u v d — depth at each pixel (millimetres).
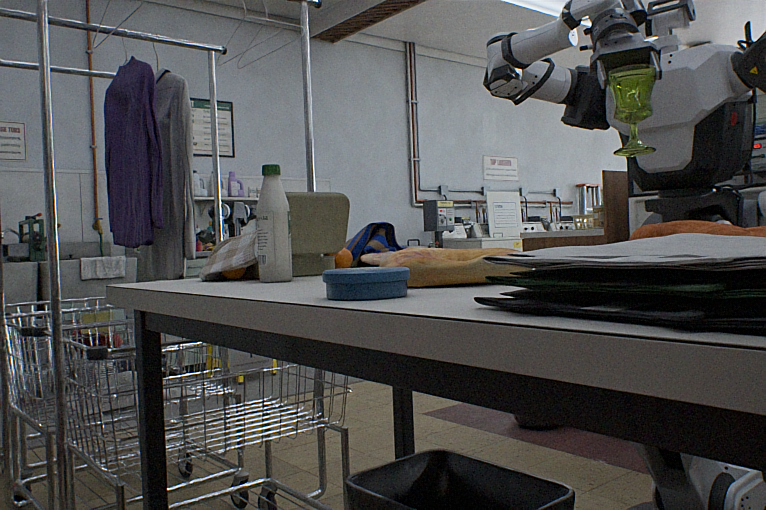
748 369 349
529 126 8089
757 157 2566
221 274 1268
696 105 1392
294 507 2321
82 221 4863
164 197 2382
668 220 1520
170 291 990
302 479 2594
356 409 3647
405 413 1617
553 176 8372
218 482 2598
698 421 419
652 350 391
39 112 4694
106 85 4983
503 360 482
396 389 1624
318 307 673
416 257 867
